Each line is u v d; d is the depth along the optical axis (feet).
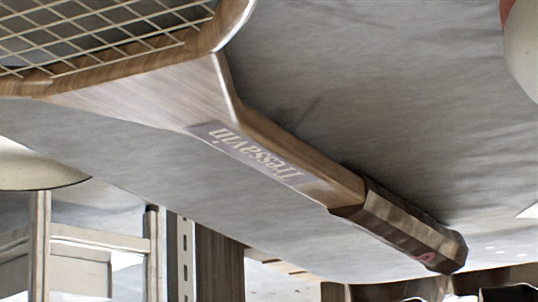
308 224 2.791
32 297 10.167
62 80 1.790
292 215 2.714
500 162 2.401
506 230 2.906
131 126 2.131
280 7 1.696
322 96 2.026
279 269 4.365
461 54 1.877
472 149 2.318
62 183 5.162
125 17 1.709
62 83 1.788
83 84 1.773
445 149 2.312
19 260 10.871
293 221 2.762
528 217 2.792
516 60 1.652
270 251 3.020
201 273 3.834
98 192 10.823
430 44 1.837
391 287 3.687
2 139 4.829
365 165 2.389
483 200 2.654
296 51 1.844
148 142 2.214
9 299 10.991
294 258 3.098
